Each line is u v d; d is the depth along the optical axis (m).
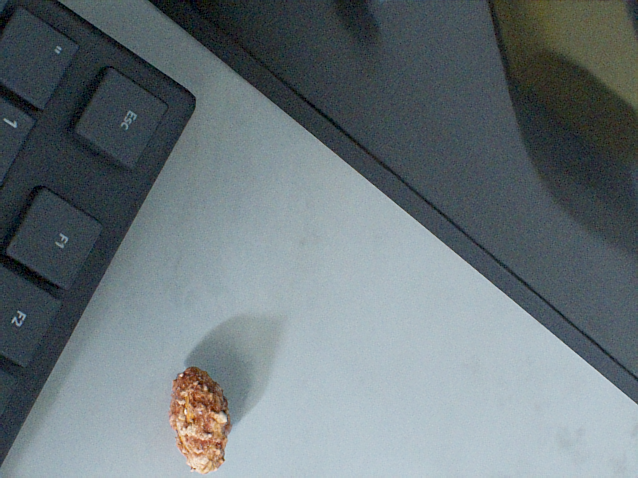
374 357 0.428
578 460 0.467
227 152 0.403
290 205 0.413
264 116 0.408
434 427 0.440
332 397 0.422
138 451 0.394
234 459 0.408
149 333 0.394
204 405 0.388
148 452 0.395
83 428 0.386
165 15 0.392
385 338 0.430
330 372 0.421
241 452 0.409
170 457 0.398
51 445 0.382
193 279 0.400
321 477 0.421
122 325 0.390
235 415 0.407
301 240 0.415
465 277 0.443
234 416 0.407
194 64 0.397
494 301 0.448
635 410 0.478
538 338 0.457
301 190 0.414
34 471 0.380
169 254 0.396
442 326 0.439
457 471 0.444
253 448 0.411
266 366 0.411
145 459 0.395
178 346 0.398
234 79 0.403
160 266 0.395
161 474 0.397
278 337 0.413
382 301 0.429
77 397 0.385
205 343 0.402
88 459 0.387
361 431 0.427
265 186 0.409
